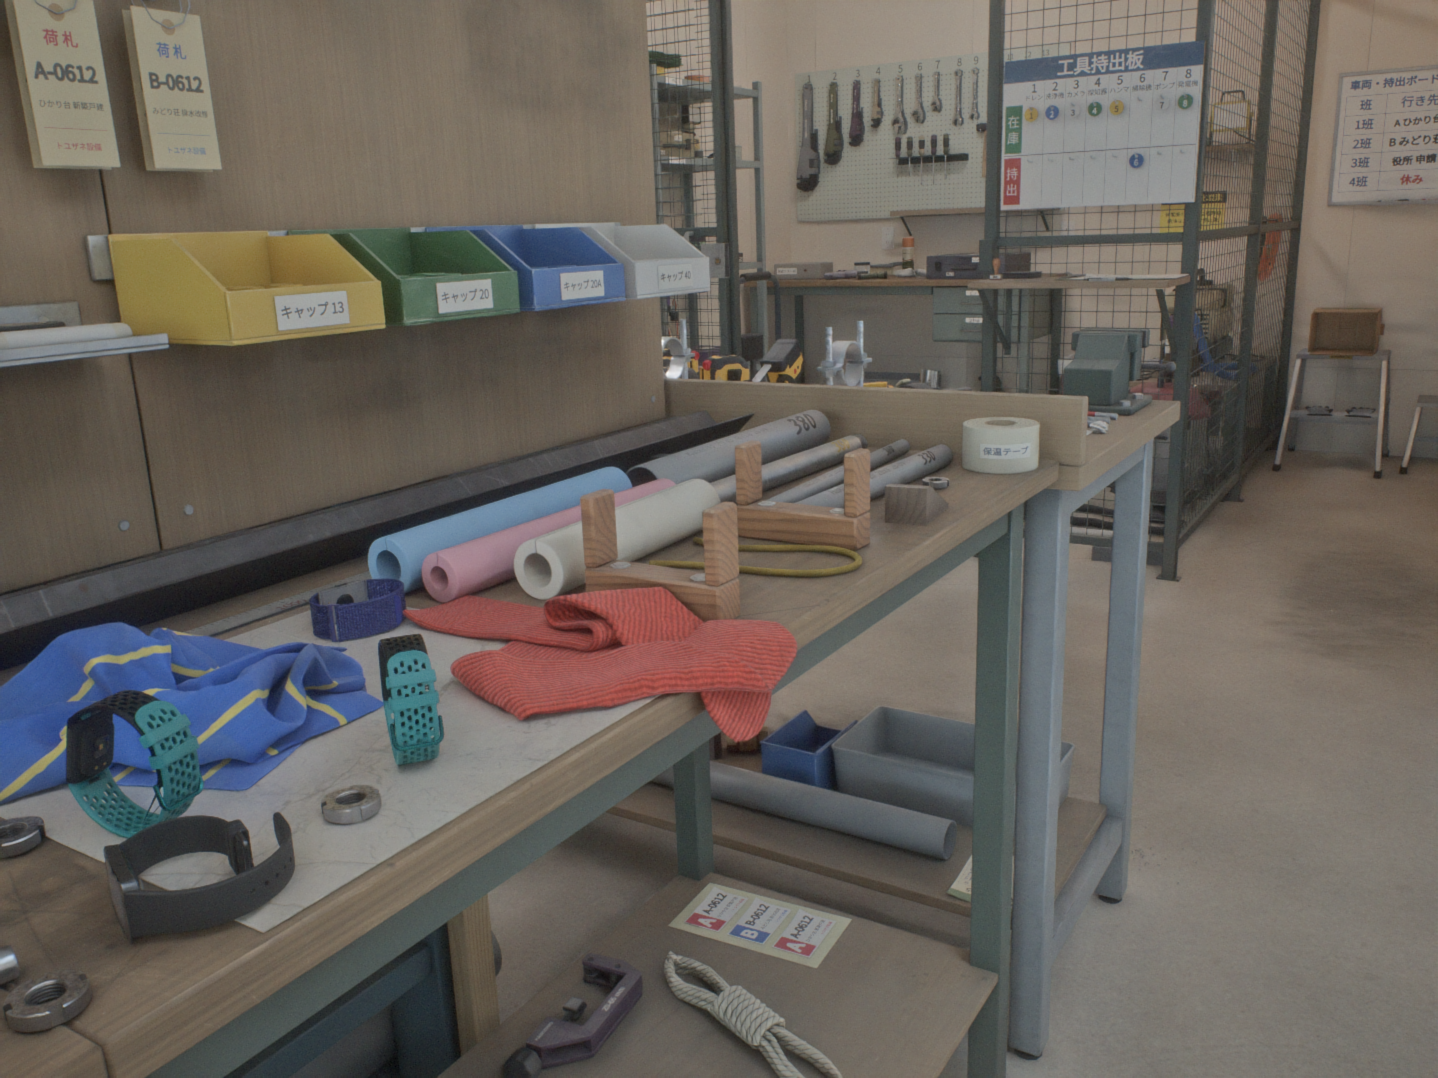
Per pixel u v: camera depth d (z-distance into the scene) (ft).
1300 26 16.053
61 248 2.991
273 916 1.601
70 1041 1.369
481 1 4.125
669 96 17.648
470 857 1.865
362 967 1.848
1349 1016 5.544
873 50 20.738
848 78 21.025
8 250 2.884
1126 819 6.373
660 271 4.357
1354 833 7.159
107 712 1.852
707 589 2.692
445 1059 4.871
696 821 5.532
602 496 2.853
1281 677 9.582
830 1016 4.614
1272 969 5.907
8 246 2.883
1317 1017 5.545
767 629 2.631
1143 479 5.879
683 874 5.655
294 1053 4.205
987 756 4.630
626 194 4.939
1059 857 5.872
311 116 3.582
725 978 4.872
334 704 2.260
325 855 1.755
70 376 3.045
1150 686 9.496
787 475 4.148
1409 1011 5.563
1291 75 15.822
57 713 2.066
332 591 2.791
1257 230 14.507
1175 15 18.075
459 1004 4.775
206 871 1.723
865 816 6.026
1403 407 17.663
